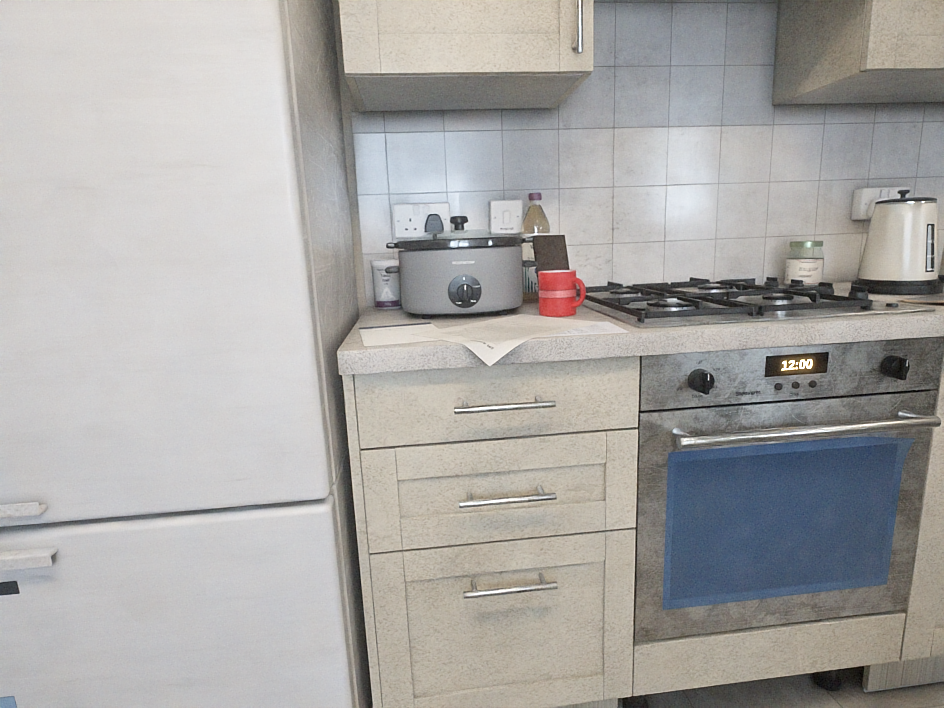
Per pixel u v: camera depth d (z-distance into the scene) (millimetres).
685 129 1448
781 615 1102
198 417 773
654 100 1424
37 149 679
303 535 830
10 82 661
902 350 1010
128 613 825
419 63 1056
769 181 1502
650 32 1389
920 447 1058
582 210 1461
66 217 699
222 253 730
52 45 657
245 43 680
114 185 698
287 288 749
